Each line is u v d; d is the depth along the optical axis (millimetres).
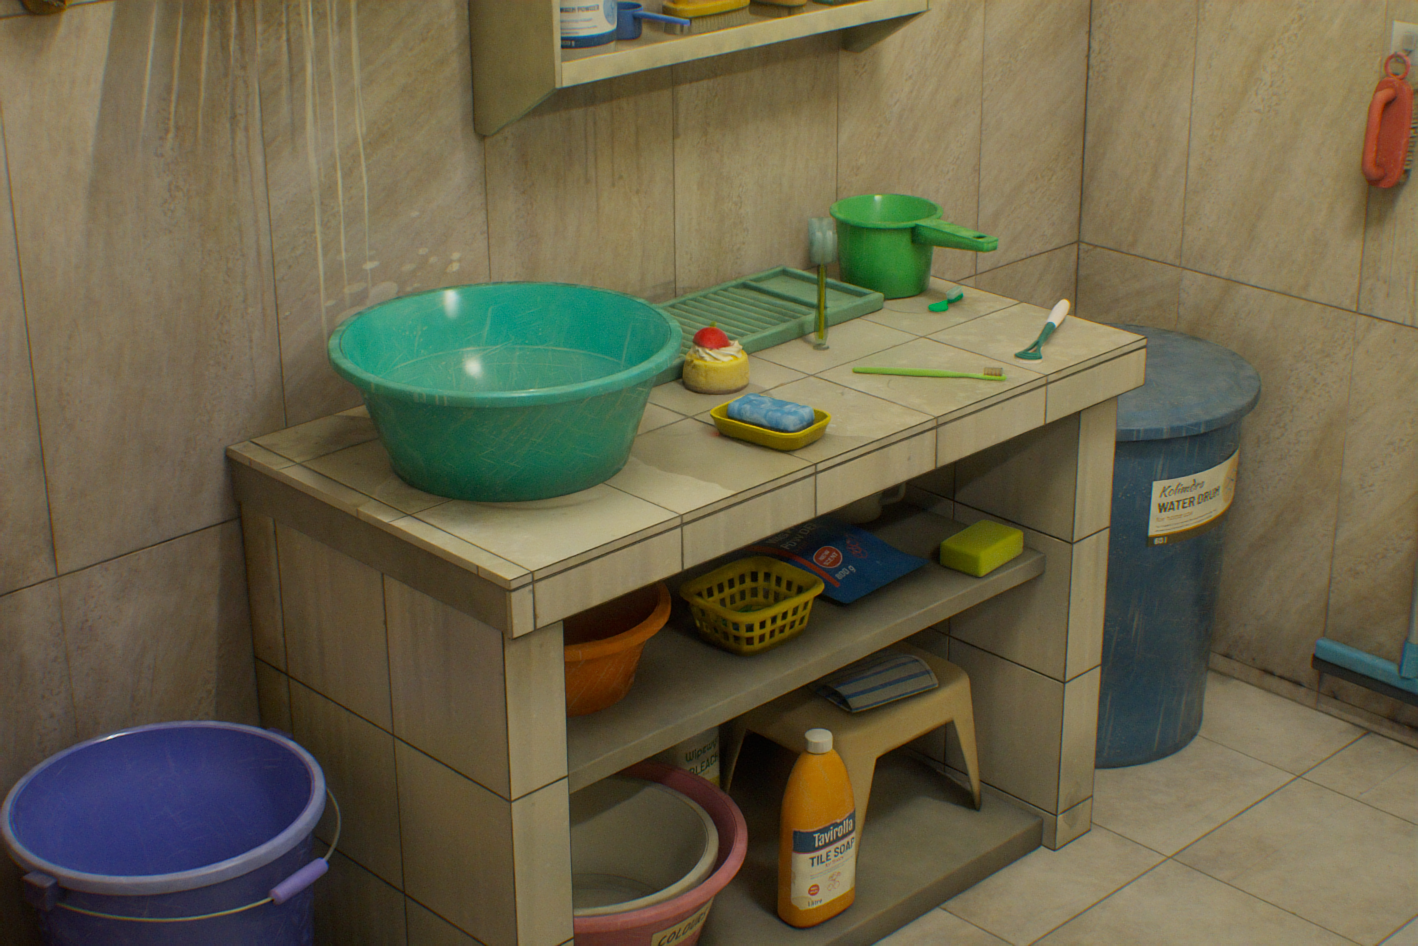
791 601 2762
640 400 2492
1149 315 3576
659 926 2735
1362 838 3201
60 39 2344
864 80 3194
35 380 2430
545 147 2830
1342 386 3358
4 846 2392
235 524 2660
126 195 2446
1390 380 3297
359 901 2703
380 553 2450
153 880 2305
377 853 2642
